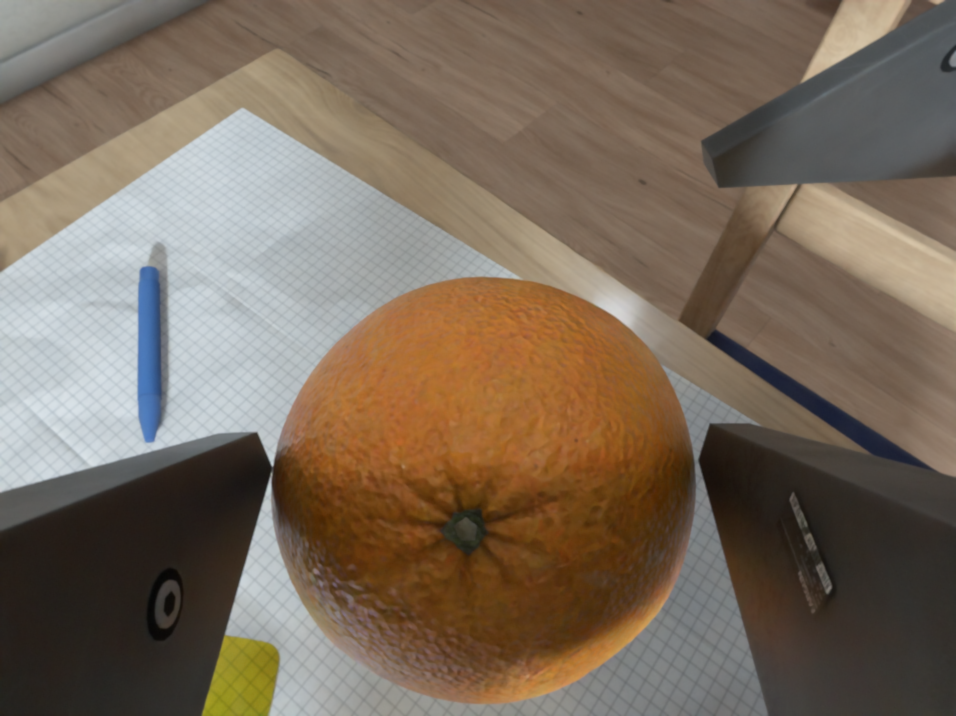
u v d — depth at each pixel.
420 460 0.090
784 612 0.080
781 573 0.081
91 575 0.065
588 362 0.097
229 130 0.372
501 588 0.090
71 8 1.481
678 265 1.292
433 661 0.093
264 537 0.257
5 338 0.299
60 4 1.460
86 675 0.064
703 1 1.754
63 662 0.060
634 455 0.094
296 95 0.390
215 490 0.093
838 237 0.483
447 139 1.456
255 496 0.108
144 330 0.292
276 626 0.240
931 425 1.128
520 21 1.686
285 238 0.333
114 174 0.353
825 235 0.489
